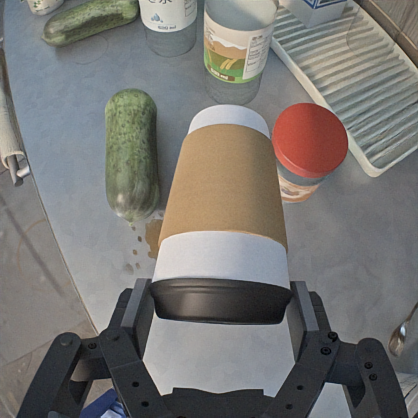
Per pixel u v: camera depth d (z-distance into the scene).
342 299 0.347
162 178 0.381
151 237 0.361
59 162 0.384
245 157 0.163
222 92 0.413
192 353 0.330
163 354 0.329
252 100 0.411
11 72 0.424
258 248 0.145
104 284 0.348
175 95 0.411
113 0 0.397
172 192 0.171
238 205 0.150
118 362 0.118
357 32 0.440
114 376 0.106
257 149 0.169
